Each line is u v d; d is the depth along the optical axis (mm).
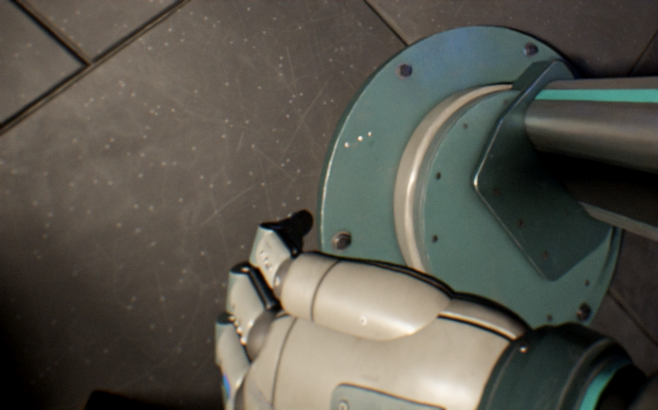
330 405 143
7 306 521
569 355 124
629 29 974
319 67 700
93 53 594
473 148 625
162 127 607
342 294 156
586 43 921
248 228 624
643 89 503
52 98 571
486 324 143
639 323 851
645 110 469
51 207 551
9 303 522
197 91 630
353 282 158
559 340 129
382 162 664
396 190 655
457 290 579
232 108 643
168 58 625
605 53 935
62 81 579
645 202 517
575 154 567
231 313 199
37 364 522
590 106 543
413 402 135
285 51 685
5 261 527
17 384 512
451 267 582
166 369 565
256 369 159
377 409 138
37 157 555
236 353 183
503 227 611
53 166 559
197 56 638
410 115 694
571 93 601
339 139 646
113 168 580
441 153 605
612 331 816
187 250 594
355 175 645
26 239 538
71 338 537
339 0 733
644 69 969
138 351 558
